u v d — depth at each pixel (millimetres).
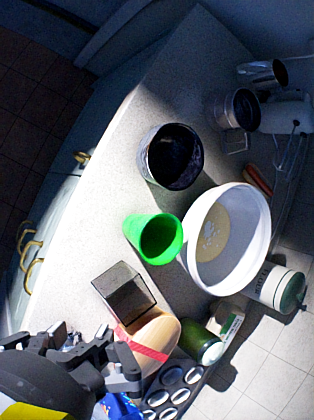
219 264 612
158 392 609
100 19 1108
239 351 721
